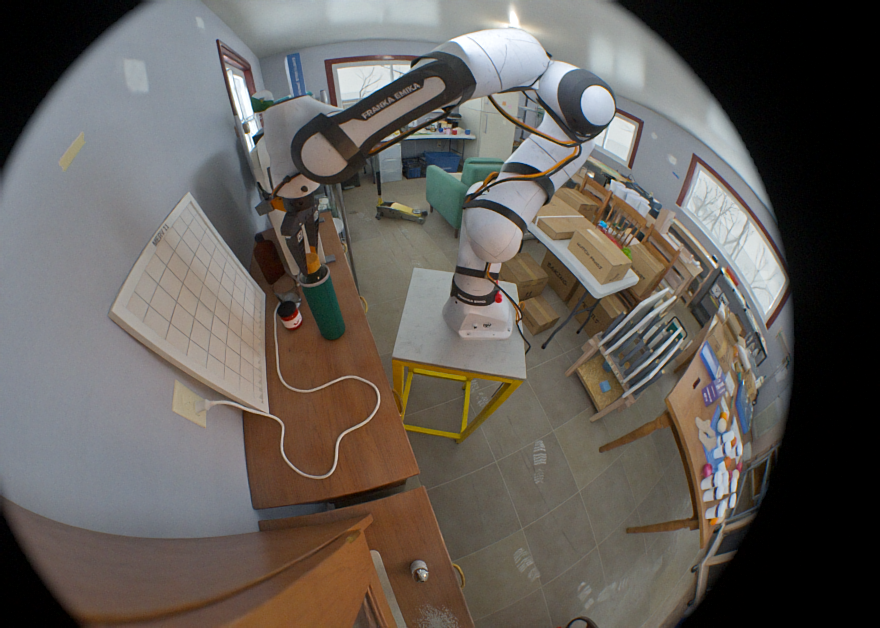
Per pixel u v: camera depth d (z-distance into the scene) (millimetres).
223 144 817
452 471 1268
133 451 236
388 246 2419
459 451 1328
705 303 1527
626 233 1784
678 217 1618
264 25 726
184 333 430
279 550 160
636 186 1944
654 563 485
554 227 1192
